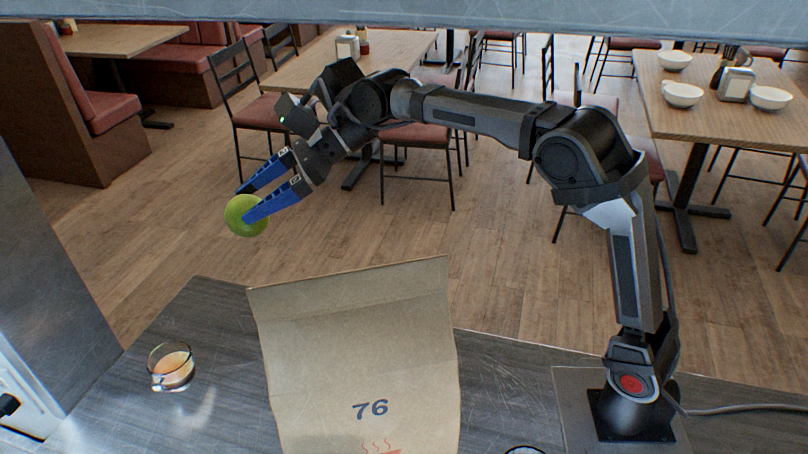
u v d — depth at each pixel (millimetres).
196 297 899
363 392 504
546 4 199
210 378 754
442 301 513
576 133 469
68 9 272
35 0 275
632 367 548
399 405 522
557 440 649
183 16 254
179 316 863
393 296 501
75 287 698
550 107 521
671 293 577
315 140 702
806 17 174
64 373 699
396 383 508
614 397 610
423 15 217
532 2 200
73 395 719
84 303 717
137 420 699
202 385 744
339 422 515
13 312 612
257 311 475
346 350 499
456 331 809
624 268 516
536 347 774
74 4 269
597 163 468
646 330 539
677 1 184
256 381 746
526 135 510
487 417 681
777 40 182
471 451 643
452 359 511
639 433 635
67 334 695
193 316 861
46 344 664
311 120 661
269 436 672
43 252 642
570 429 650
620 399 602
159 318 860
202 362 779
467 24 214
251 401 718
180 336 825
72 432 686
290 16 236
